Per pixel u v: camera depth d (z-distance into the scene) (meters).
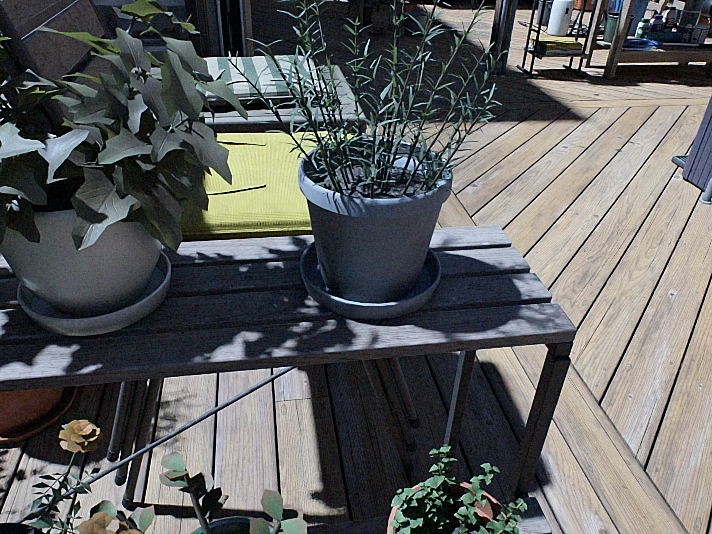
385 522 0.693
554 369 0.625
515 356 1.632
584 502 1.244
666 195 2.551
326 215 0.557
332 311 0.612
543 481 1.286
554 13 5.300
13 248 0.509
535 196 2.505
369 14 5.460
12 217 0.463
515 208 2.404
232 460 1.309
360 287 0.600
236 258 0.699
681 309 1.843
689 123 3.389
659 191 2.584
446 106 3.524
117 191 0.479
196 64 0.525
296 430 1.386
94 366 0.536
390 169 0.539
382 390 1.125
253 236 0.955
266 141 1.199
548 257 2.085
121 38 0.467
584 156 2.906
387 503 1.229
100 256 0.522
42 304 0.602
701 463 1.340
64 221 0.493
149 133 0.481
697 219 2.368
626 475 1.305
